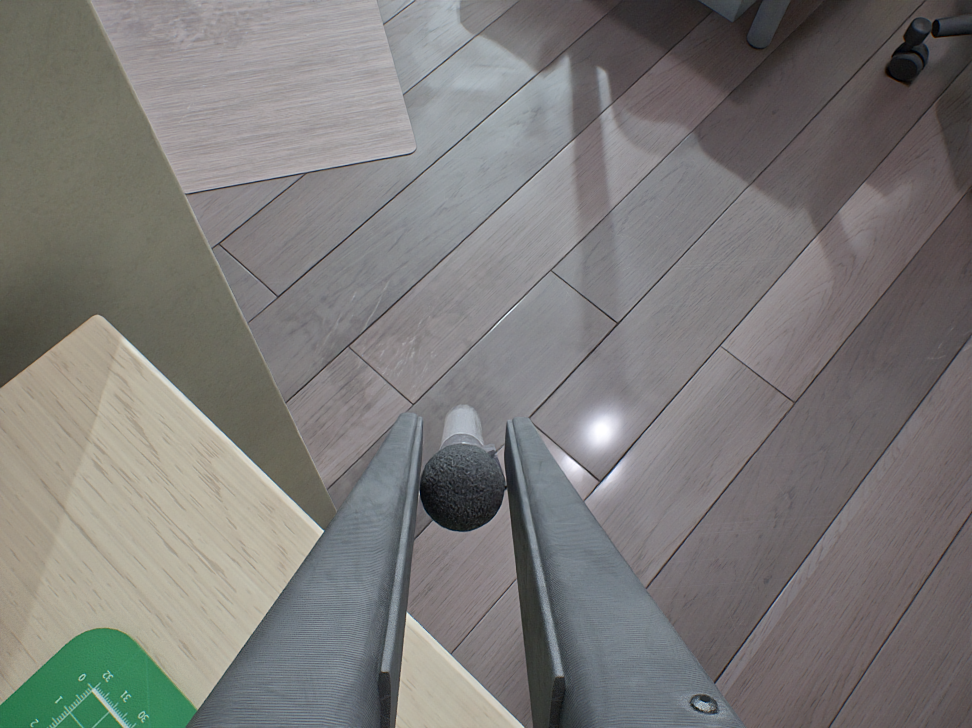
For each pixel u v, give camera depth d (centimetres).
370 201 127.6
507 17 143.9
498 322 120.2
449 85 137.4
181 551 32.9
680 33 144.0
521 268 124.0
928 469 113.8
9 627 31.6
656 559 107.4
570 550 11.0
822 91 140.0
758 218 129.3
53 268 37.7
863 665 103.2
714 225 128.5
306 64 137.6
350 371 116.2
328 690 7.9
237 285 120.9
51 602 32.0
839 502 111.4
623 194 130.1
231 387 58.5
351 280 122.0
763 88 139.8
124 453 34.4
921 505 111.7
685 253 126.3
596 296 122.6
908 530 110.3
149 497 33.7
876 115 138.3
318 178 129.0
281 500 33.9
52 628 31.6
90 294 40.8
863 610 105.9
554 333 119.8
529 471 13.8
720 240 127.4
